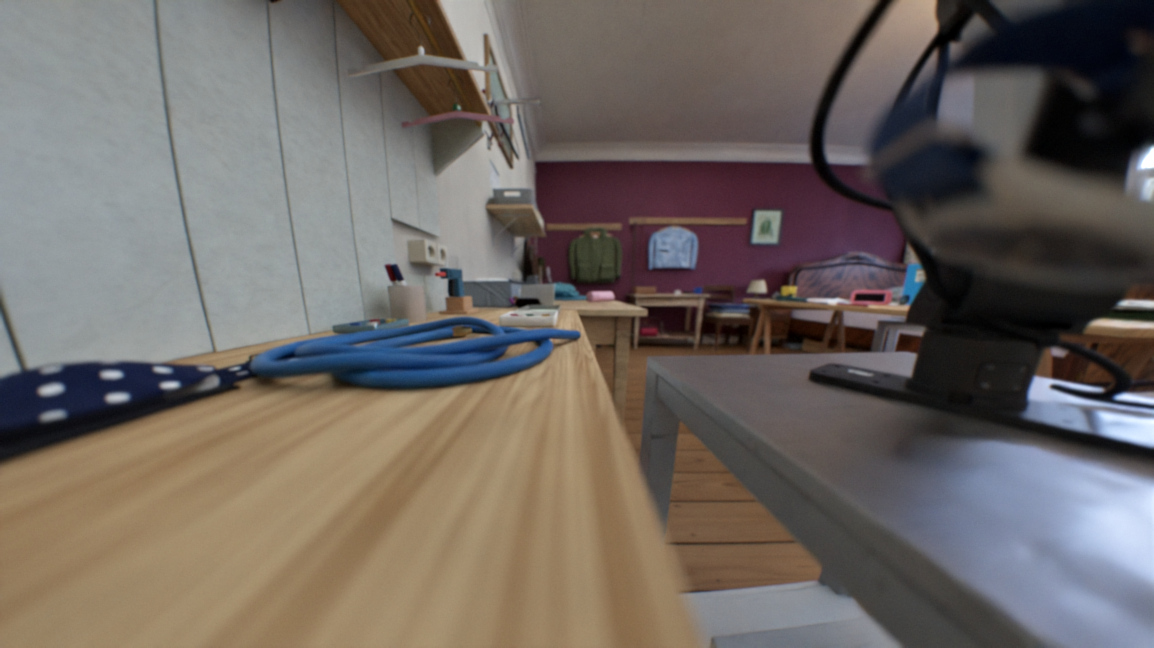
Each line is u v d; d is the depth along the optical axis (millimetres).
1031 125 57
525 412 152
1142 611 60
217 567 62
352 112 475
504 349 278
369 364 184
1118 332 481
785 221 3327
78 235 192
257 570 62
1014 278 155
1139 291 1136
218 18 269
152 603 52
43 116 169
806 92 2168
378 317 562
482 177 1287
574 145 3122
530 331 275
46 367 132
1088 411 165
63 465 94
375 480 96
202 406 153
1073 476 117
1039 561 79
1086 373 1231
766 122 2620
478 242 1243
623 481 96
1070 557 79
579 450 116
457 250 1007
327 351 210
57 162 178
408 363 194
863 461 142
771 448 161
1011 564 80
